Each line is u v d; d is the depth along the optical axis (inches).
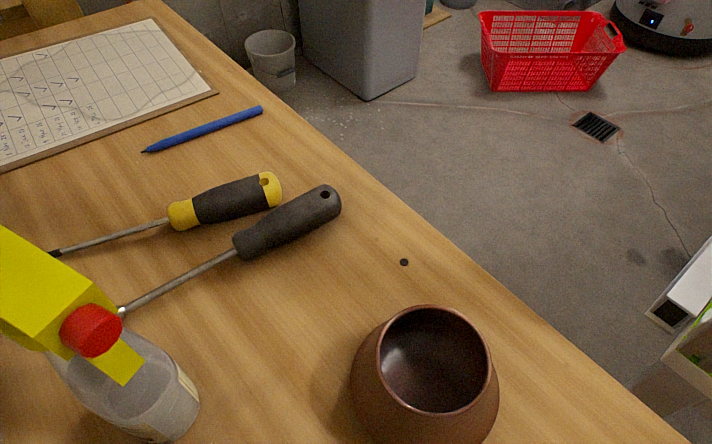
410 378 12.94
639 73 84.43
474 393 12.53
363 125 73.10
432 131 72.60
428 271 15.52
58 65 22.26
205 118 20.24
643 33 86.32
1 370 13.11
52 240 15.95
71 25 24.86
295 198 15.93
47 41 23.81
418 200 63.41
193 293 14.78
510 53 71.55
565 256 58.12
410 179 65.88
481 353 11.83
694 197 65.12
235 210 16.07
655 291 55.23
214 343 13.74
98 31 24.34
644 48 89.94
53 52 22.95
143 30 24.48
